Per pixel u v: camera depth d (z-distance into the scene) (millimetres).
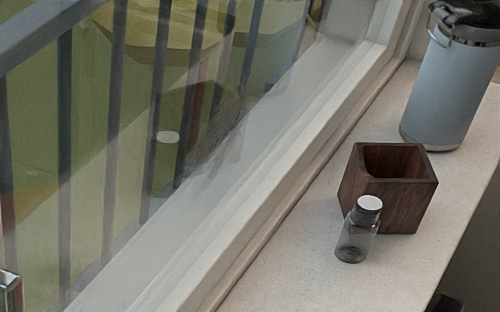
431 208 1113
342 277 1009
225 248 922
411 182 1001
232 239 932
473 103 1134
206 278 901
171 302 859
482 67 1084
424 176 1028
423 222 1092
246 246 1008
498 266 1765
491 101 1303
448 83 1105
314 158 1138
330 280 1004
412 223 1056
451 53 1076
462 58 1074
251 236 1006
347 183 1068
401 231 1066
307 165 1114
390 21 1221
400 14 1220
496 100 1306
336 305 977
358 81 1176
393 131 1225
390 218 1045
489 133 1243
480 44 1056
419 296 999
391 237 1066
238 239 951
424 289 1008
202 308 933
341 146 1189
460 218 1104
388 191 1008
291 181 1068
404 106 1272
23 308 439
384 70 1307
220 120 749
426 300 996
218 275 945
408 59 1367
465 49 1064
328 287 995
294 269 1011
